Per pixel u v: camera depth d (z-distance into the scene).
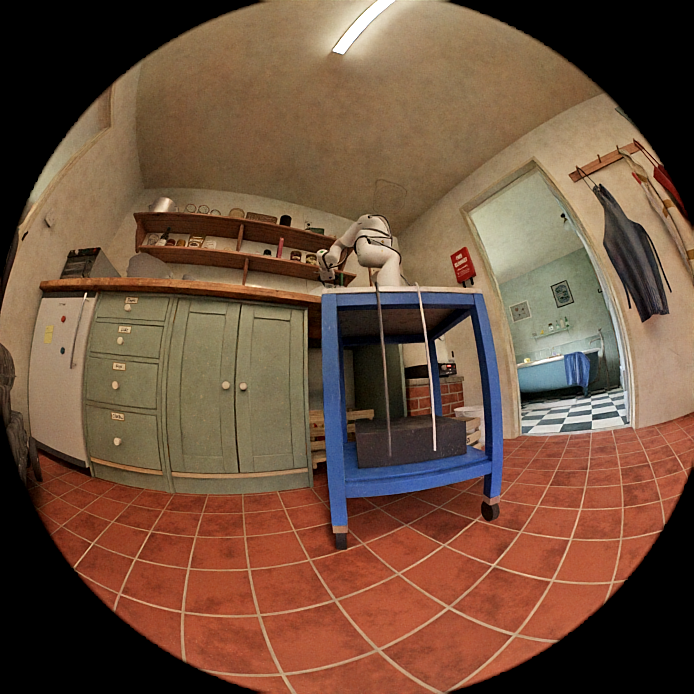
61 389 0.281
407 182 1.587
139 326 0.590
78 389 0.353
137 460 0.469
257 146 1.083
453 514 0.489
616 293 0.533
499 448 0.442
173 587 0.113
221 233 1.331
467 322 1.549
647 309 0.337
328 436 0.451
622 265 0.458
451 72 0.454
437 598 0.182
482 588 0.170
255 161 1.223
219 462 0.654
